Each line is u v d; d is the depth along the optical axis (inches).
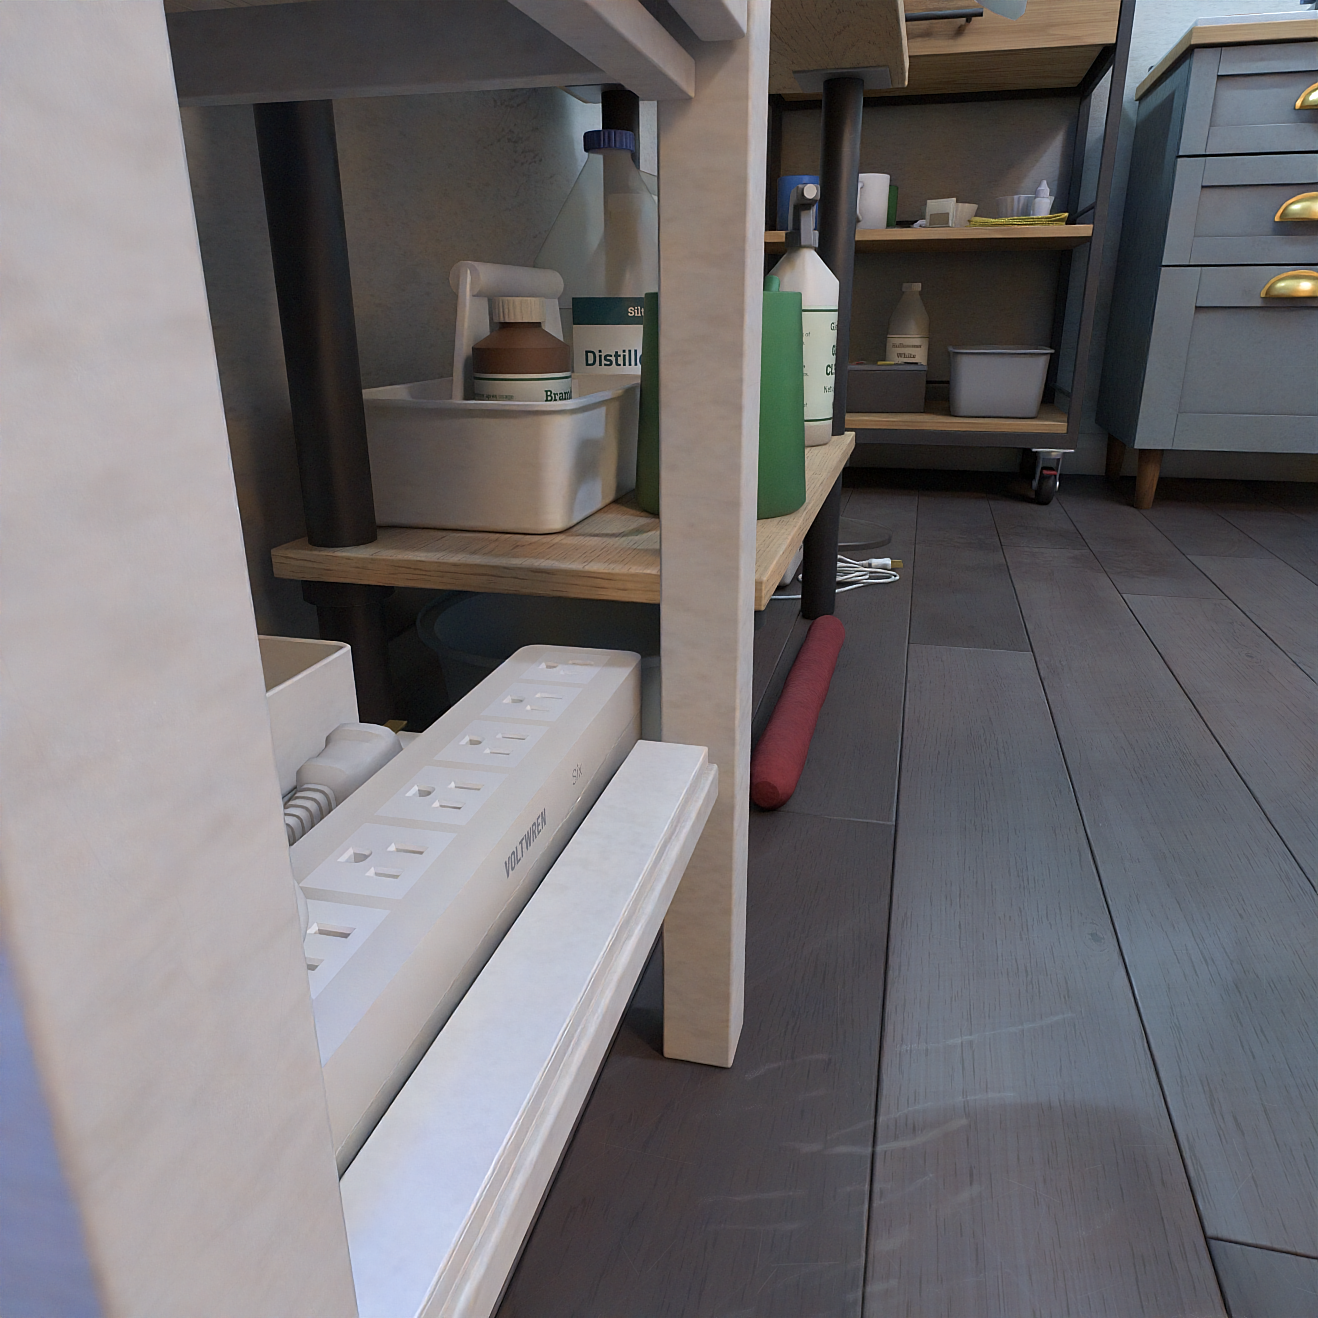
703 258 13.88
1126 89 75.26
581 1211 15.55
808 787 29.32
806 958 21.60
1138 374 67.11
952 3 61.85
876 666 39.21
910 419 70.70
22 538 2.87
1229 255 61.98
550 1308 14.05
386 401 23.11
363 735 14.94
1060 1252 14.87
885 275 83.51
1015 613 46.02
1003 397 70.56
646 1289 14.31
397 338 31.03
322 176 20.29
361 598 22.88
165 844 3.53
